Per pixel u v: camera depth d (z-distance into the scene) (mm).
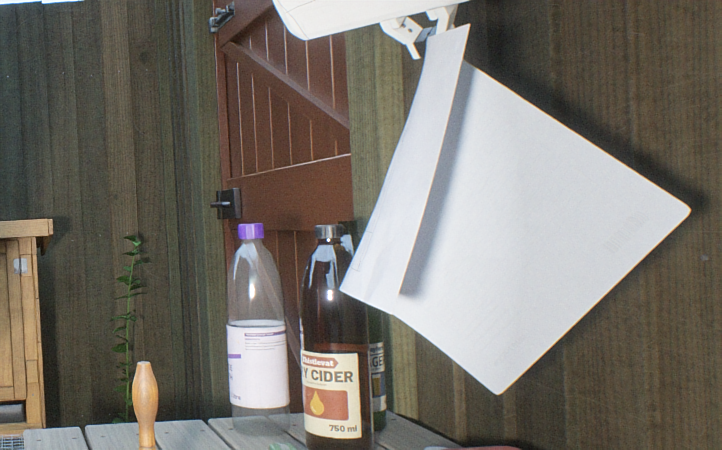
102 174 2574
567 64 756
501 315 613
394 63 1076
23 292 1976
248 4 1781
